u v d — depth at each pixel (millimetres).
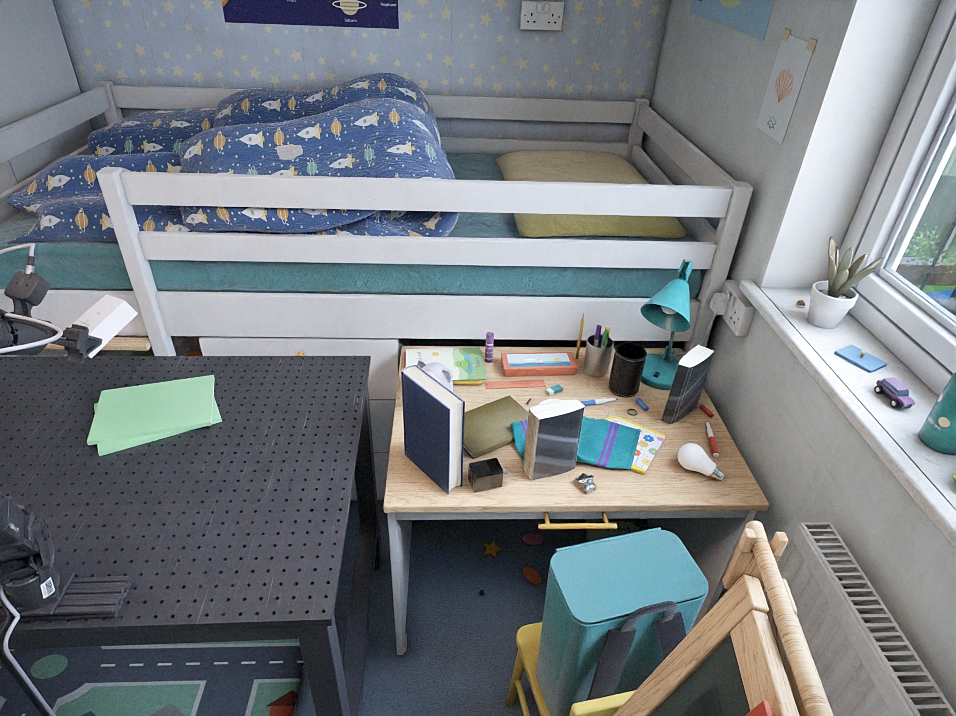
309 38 2155
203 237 1516
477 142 2336
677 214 1533
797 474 1340
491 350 1677
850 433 1166
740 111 1614
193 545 1028
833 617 1057
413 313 1664
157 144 1954
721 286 1642
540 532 2043
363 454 1616
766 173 1480
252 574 986
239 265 1581
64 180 1587
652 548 1149
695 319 1713
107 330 1083
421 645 1702
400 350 1818
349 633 1486
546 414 1249
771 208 1456
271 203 1474
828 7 1245
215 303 1622
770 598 584
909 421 1094
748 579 652
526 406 1546
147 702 1543
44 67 2009
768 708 541
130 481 1140
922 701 985
